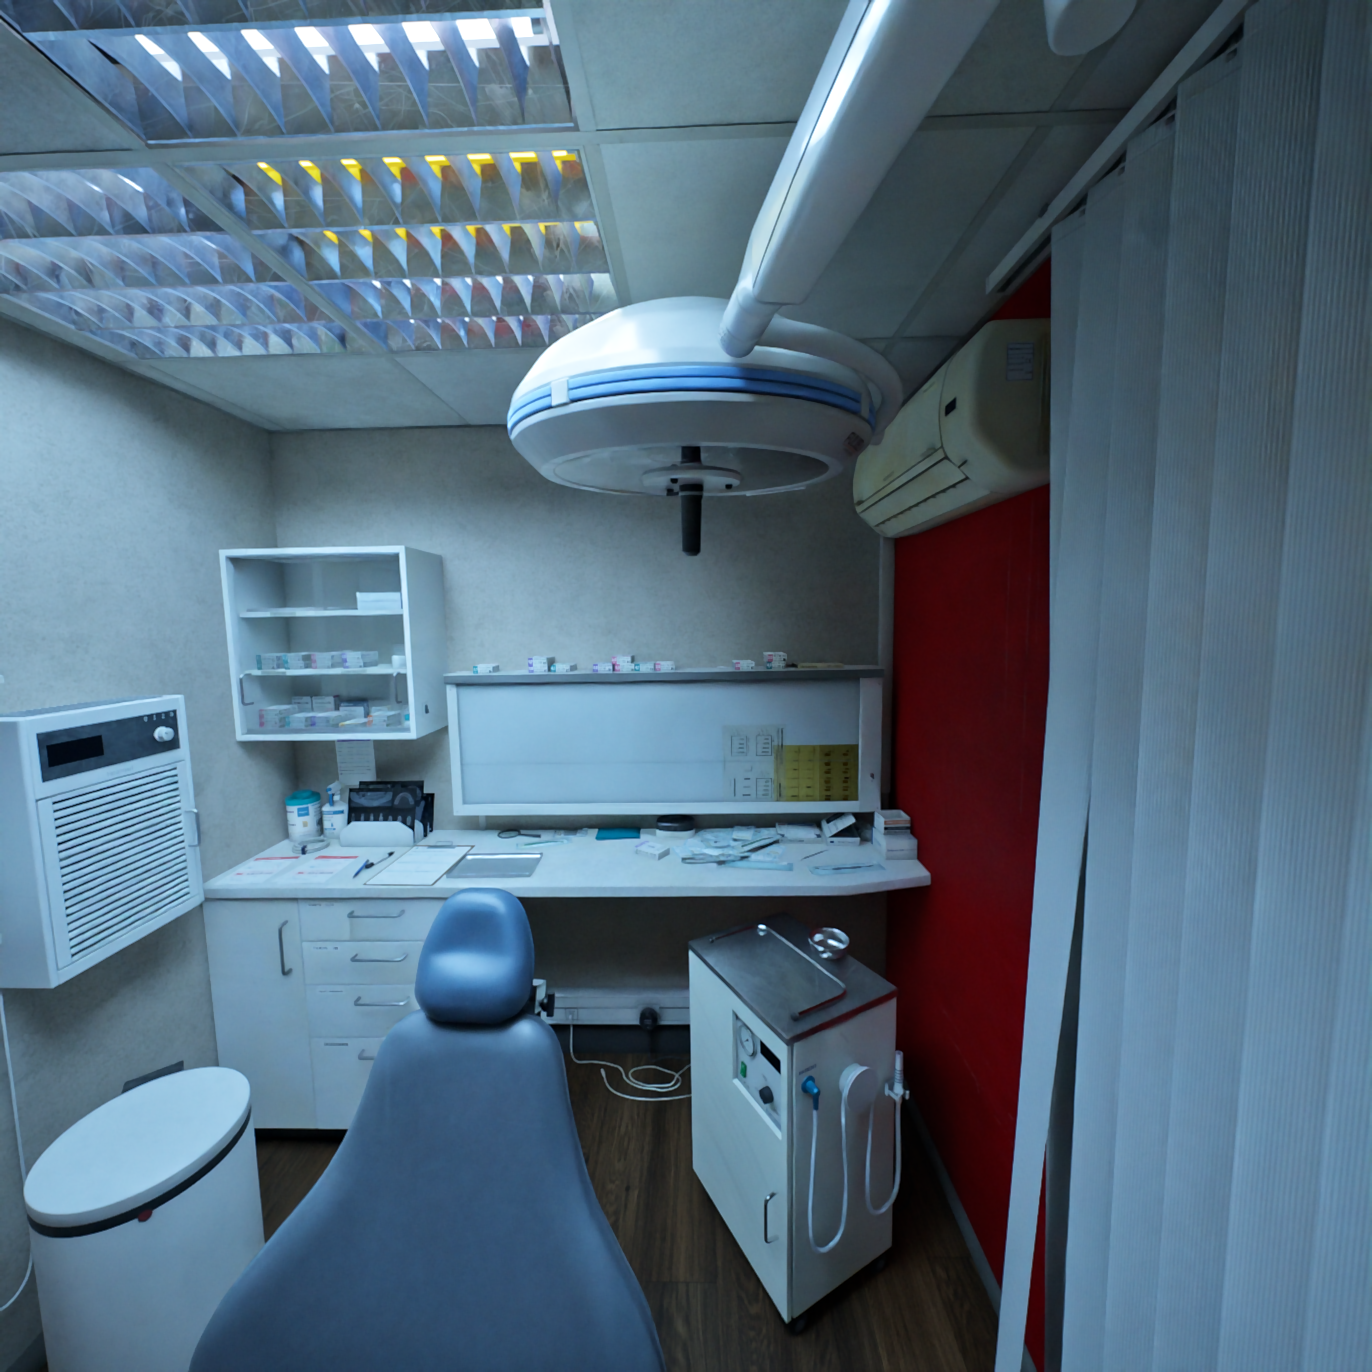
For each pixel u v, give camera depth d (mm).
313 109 837
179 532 1778
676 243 1114
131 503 1628
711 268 1196
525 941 896
